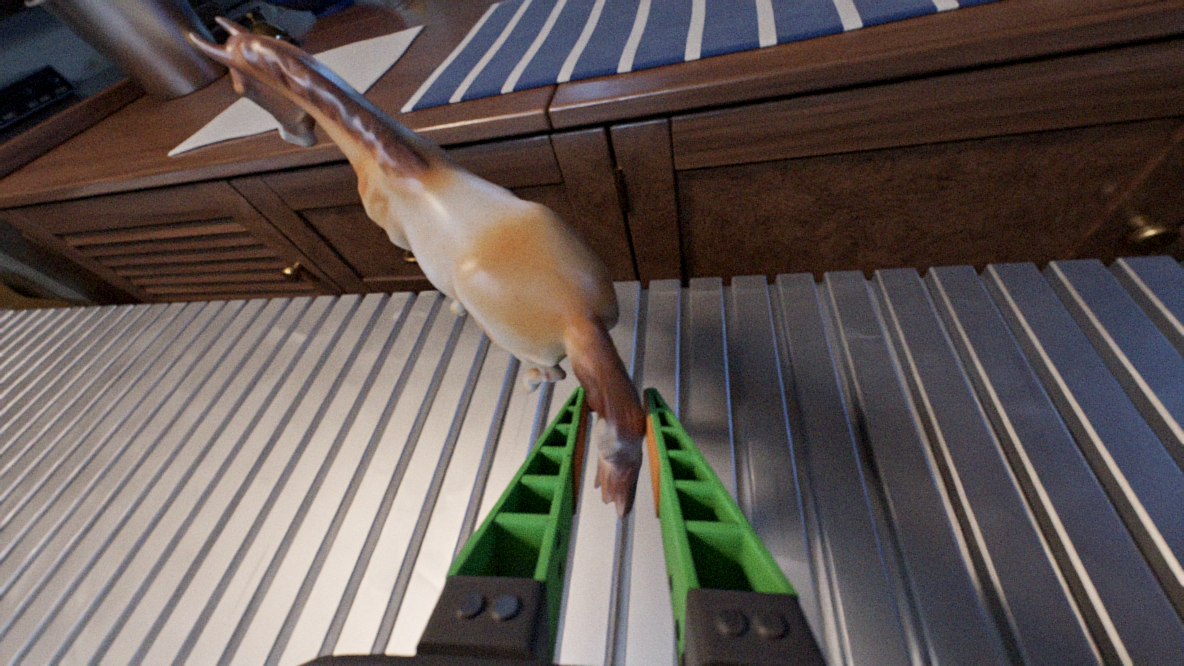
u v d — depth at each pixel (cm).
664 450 12.0
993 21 28.3
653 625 20.9
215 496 32.2
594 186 43.1
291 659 23.9
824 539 21.5
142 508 33.2
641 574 22.3
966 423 23.1
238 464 33.6
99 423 41.5
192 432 37.7
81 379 46.4
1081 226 38.1
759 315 30.5
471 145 42.2
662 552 22.7
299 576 26.8
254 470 33.2
